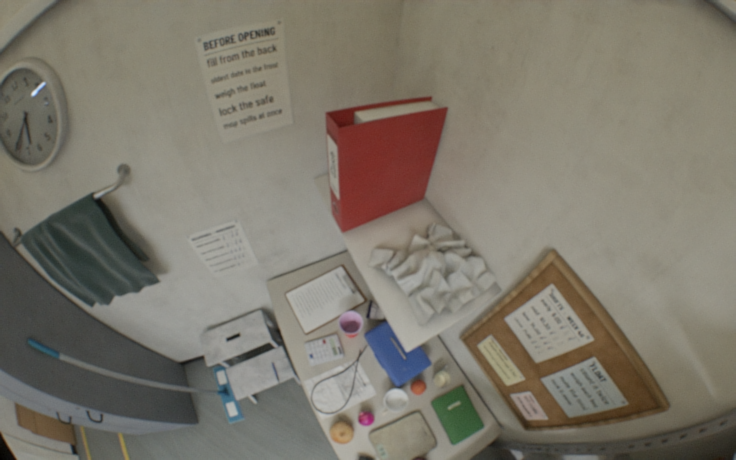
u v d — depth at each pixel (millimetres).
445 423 778
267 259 1049
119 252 507
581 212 382
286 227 980
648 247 276
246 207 810
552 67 341
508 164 503
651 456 207
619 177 302
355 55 644
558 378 480
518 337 591
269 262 1069
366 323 1051
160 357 1050
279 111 648
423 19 553
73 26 162
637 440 260
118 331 768
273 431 1153
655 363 261
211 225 772
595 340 381
